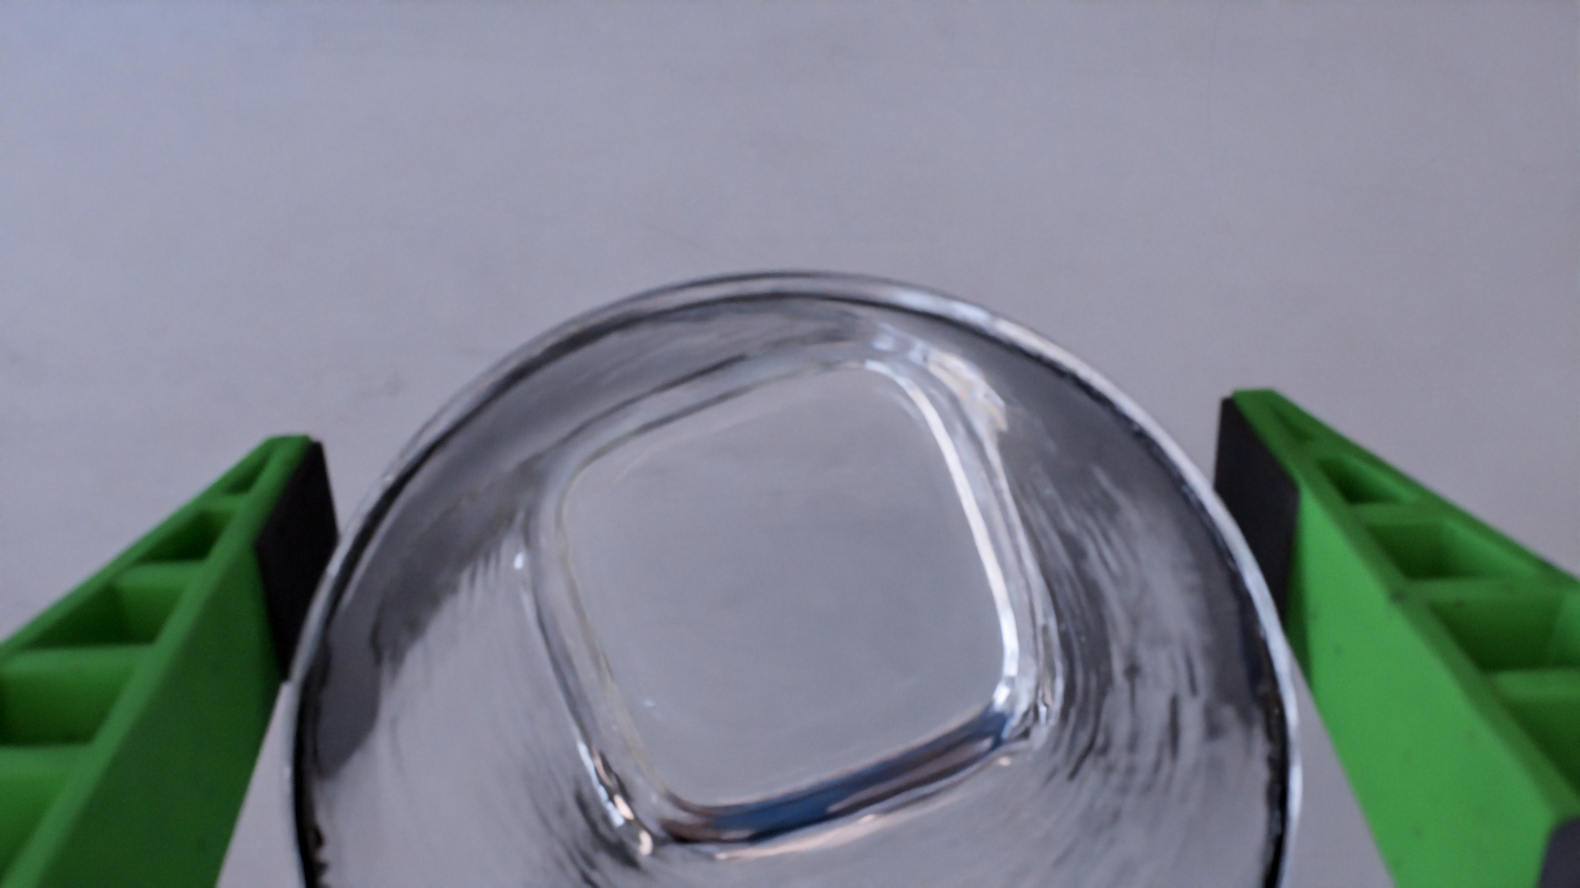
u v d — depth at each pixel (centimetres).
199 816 11.9
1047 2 33.6
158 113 32.9
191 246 31.9
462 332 31.3
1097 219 32.0
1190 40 33.3
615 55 33.2
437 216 32.1
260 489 14.2
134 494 30.3
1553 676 10.8
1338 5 33.5
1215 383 30.9
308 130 32.7
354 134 32.7
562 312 31.4
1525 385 30.9
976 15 33.5
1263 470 14.2
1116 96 32.9
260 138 32.7
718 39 33.3
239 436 30.7
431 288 31.6
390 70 33.2
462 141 32.6
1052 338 31.2
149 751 11.0
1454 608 11.8
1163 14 33.5
